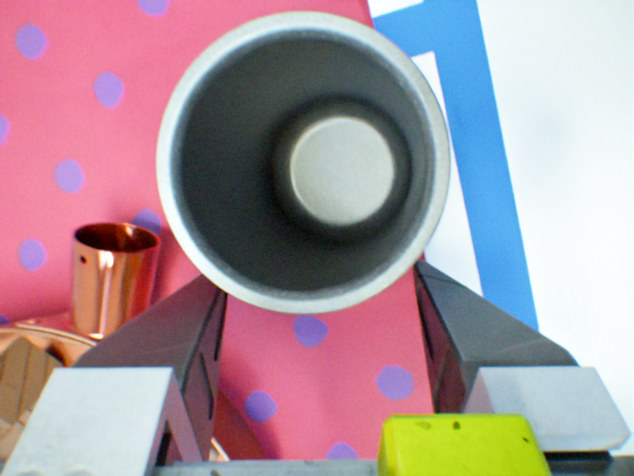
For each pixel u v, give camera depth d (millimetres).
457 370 105
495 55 205
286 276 137
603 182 205
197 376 111
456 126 212
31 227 252
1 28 240
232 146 158
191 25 224
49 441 78
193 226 125
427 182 113
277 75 144
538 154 208
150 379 88
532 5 200
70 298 207
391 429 71
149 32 228
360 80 149
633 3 194
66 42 235
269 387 242
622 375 214
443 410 117
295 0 215
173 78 229
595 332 214
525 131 208
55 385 87
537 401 85
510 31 203
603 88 200
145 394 85
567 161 206
